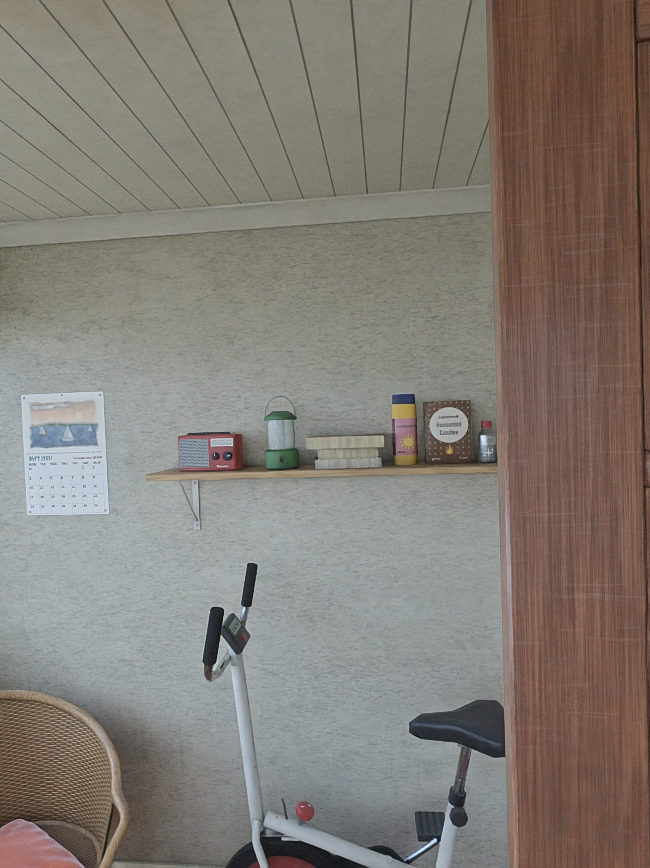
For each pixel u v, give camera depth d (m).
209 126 1.287
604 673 0.455
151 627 1.887
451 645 1.782
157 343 1.852
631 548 0.448
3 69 1.058
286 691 1.845
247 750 1.492
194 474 1.637
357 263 1.774
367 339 1.778
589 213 0.444
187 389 1.847
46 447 1.904
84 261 1.870
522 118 0.449
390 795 1.819
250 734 1.497
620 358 0.445
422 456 1.772
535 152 0.448
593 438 0.450
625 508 0.448
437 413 1.650
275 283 1.804
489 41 0.469
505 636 0.482
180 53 1.031
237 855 1.513
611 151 0.440
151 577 1.882
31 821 1.700
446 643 1.784
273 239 1.800
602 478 0.450
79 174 1.506
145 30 0.968
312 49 1.033
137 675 1.899
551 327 0.451
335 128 1.315
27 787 1.714
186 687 1.881
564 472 0.454
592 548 0.453
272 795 1.862
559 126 0.445
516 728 0.466
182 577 1.870
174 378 1.850
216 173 1.529
